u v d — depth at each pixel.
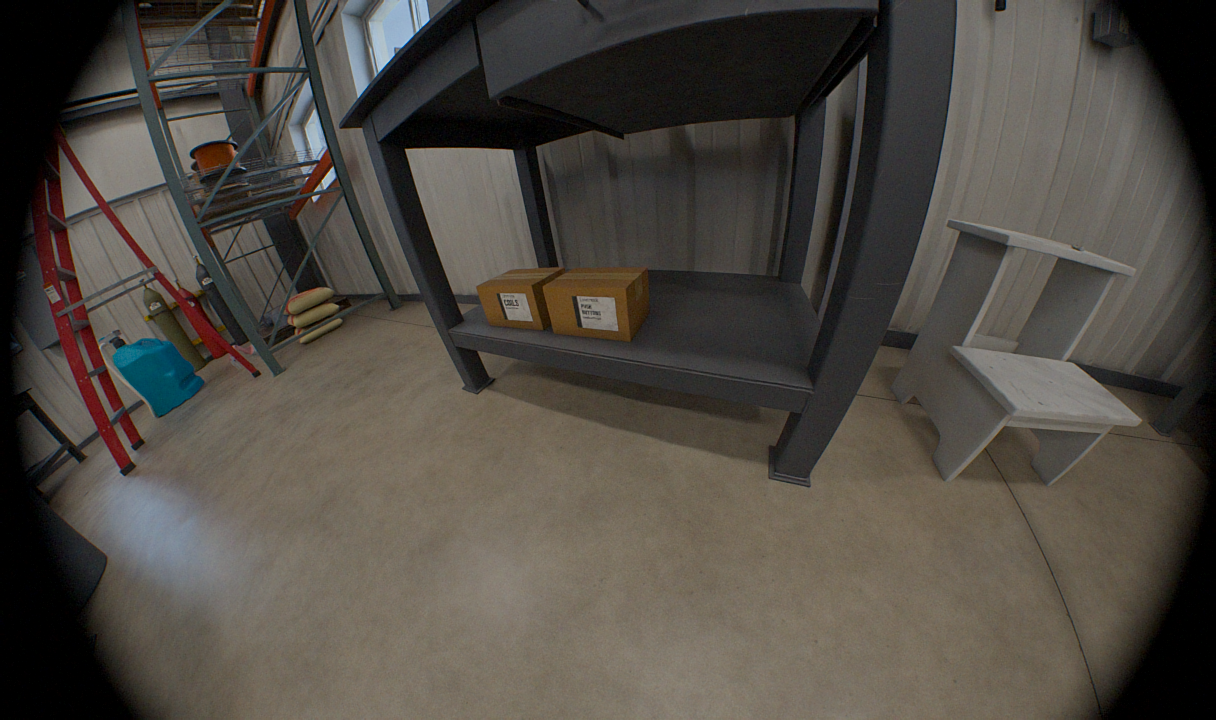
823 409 0.376
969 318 0.371
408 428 0.737
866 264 0.254
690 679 0.252
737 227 0.873
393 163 0.493
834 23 0.160
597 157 0.919
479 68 0.394
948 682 0.145
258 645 0.207
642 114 0.524
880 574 0.301
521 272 0.708
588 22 0.220
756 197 0.793
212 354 1.909
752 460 0.543
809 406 0.385
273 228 2.331
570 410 0.749
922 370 0.512
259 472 0.569
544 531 0.463
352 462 0.622
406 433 0.718
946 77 0.123
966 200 0.490
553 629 0.322
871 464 0.471
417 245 0.602
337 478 0.571
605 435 0.658
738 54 0.255
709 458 0.565
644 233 1.029
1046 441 0.295
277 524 0.431
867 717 0.157
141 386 0.772
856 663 0.215
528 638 0.310
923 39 0.115
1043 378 0.263
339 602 0.318
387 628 0.299
